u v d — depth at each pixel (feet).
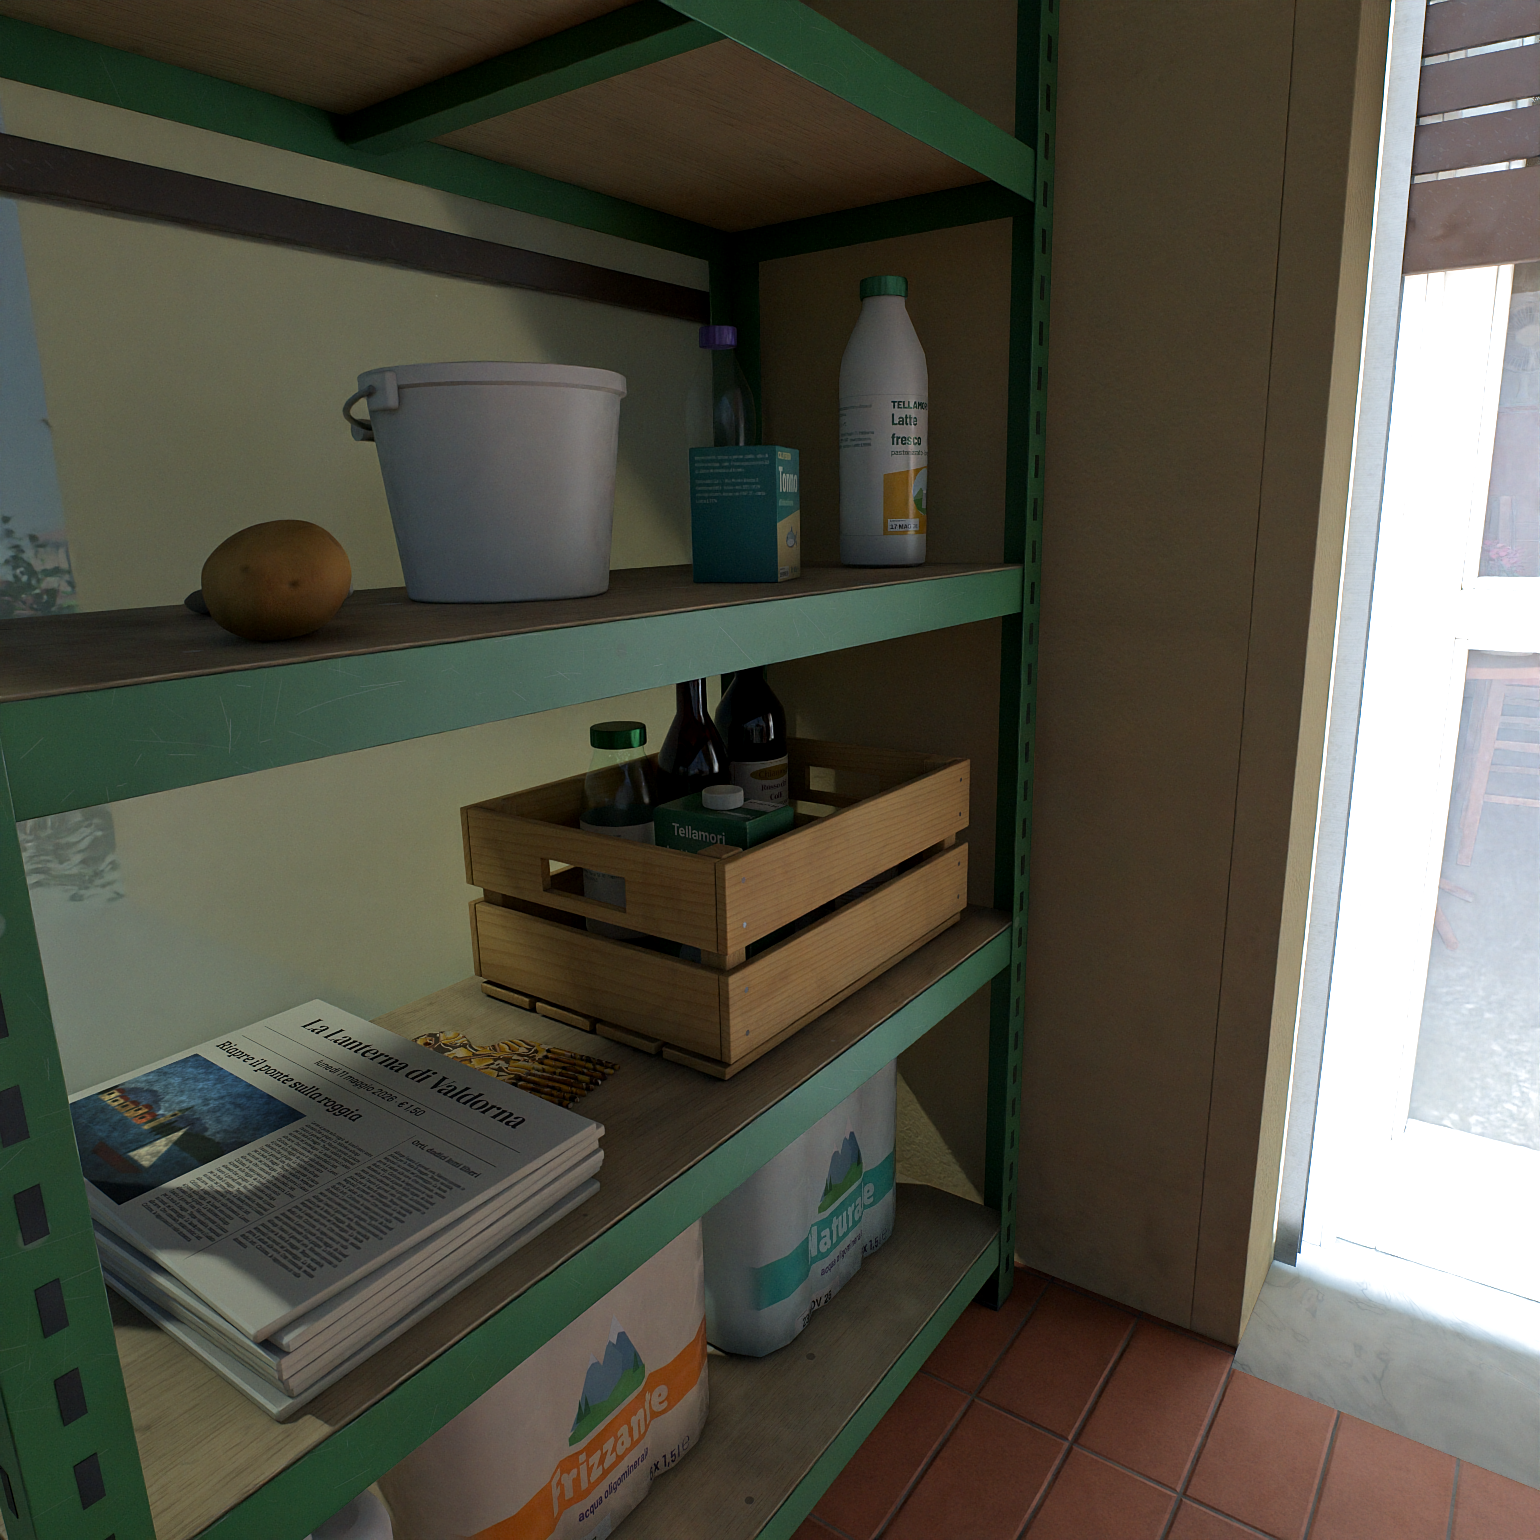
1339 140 2.821
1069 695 3.559
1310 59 2.821
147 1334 1.802
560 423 2.160
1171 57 3.010
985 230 3.415
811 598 2.365
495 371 2.063
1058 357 3.362
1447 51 3.093
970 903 3.931
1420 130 3.160
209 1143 2.074
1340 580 3.445
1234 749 3.287
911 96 2.450
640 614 1.944
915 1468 3.230
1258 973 3.377
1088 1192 3.881
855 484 3.200
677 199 3.331
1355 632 3.497
